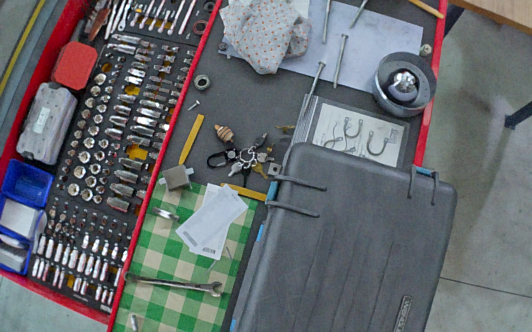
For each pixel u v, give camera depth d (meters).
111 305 1.054
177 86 1.177
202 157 0.989
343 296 0.698
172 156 0.990
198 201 0.967
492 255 1.915
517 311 1.847
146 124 1.156
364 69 1.028
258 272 0.721
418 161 0.973
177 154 0.991
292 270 0.713
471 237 1.937
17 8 2.259
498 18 1.226
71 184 1.118
